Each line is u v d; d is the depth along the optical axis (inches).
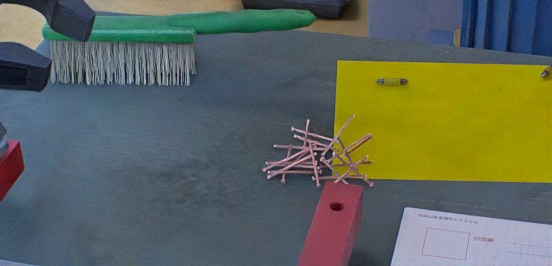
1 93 43.86
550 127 41.13
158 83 44.28
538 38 52.95
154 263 34.96
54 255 35.33
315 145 40.18
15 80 23.17
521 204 37.22
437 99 42.91
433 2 80.84
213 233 36.21
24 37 113.25
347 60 45.59
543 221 36.41
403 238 35.61
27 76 22.93
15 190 38.33
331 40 47.04
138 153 40.15
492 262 34.51
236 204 37.51
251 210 37.22
